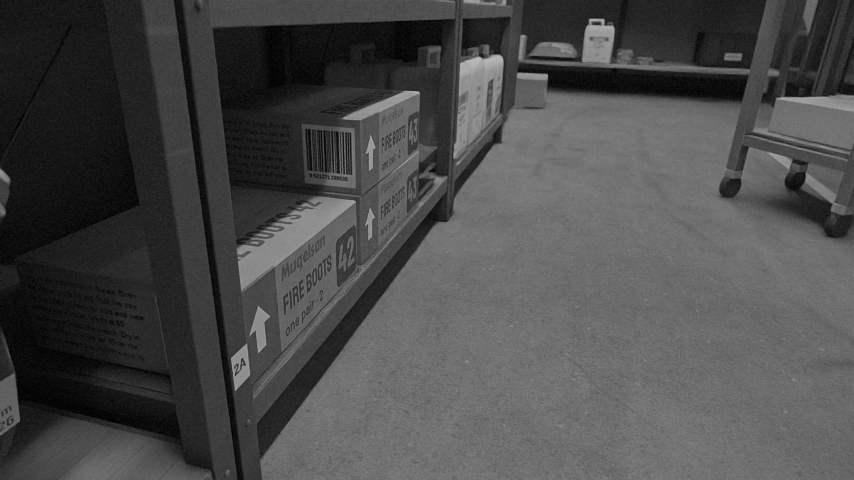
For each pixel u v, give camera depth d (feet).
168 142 1.446
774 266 4.304
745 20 13.529
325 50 5.836
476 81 5.805
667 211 5.446
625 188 6.129
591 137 8.606
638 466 2.360
